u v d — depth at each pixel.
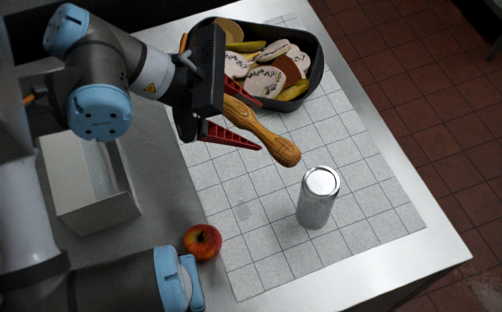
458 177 2.005
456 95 2.197
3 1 1.182
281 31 1.135
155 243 0.954
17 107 0.246
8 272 0.473
